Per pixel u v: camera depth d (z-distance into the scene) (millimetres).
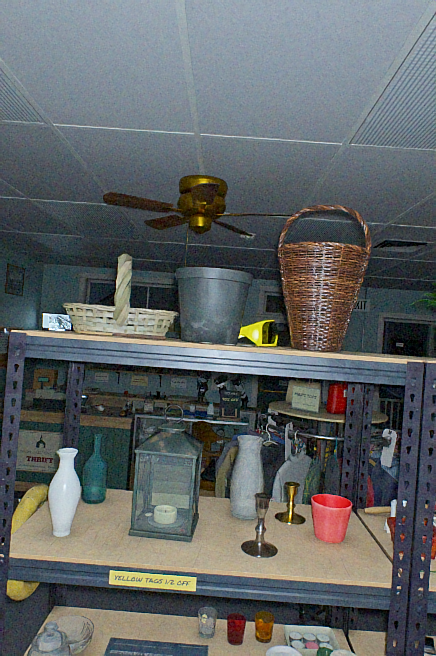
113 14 1226
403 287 6399
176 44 1337
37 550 1046
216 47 1338
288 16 1186
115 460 4764
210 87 1560
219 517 1313
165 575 1018
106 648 1249
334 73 1422
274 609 3173
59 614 1428
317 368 1027
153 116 1802
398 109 1602
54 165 2454
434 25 1171
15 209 3507
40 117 1870
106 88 1614
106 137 2037
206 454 4005
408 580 1012
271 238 3875
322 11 1158
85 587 3269
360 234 3478
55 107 1785
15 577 1024
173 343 1029
